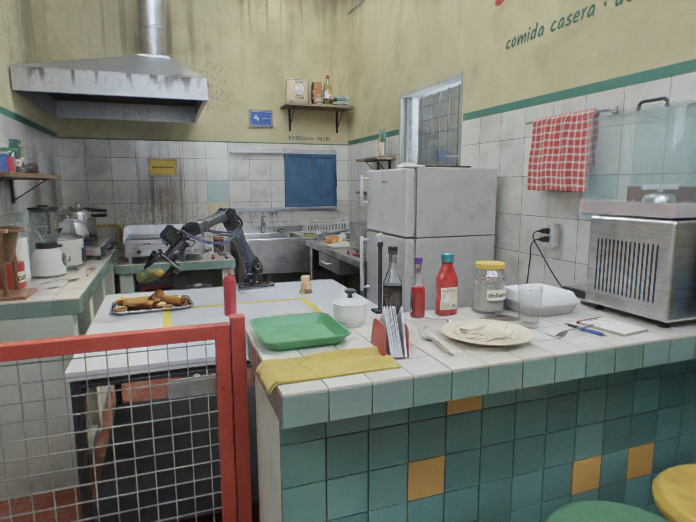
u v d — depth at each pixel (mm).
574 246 2333
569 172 2219
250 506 1485
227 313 2143
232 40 4576
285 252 4380
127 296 2536
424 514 1316
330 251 3737
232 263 4240
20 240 2460
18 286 2275
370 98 4487
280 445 1153
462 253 2771
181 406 2598
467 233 2764
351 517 1239
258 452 1473
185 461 2082
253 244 4268
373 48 4364
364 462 1230
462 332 1399
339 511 1225
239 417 1434
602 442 1509
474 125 3023
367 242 3143
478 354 1231
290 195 4941
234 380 1414
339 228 5155
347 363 1163
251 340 1355
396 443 1253
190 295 2555
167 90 3252
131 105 4356
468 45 3036
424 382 1109
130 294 2582
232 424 1435
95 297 3217
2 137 2770
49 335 2160
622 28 2030
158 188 4540
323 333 1396
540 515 1464
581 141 2157
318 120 4954
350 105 4966
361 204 3054
